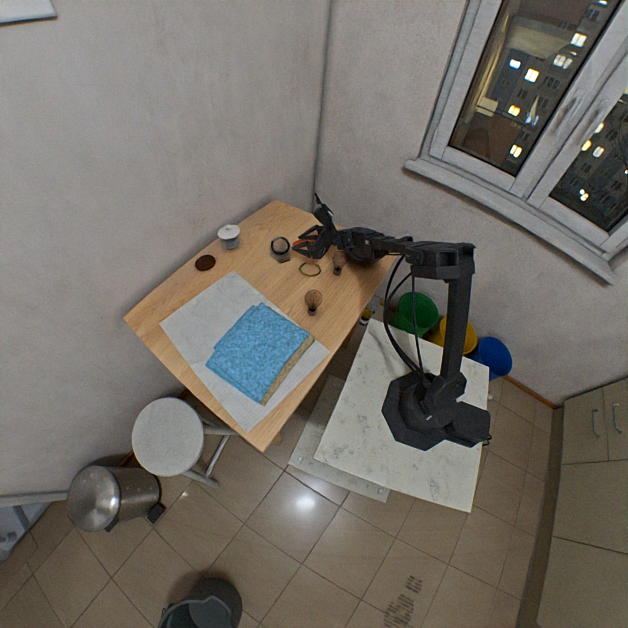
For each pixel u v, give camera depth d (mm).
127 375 797
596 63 364
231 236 786
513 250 889
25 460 485
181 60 407
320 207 637
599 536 542
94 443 746
